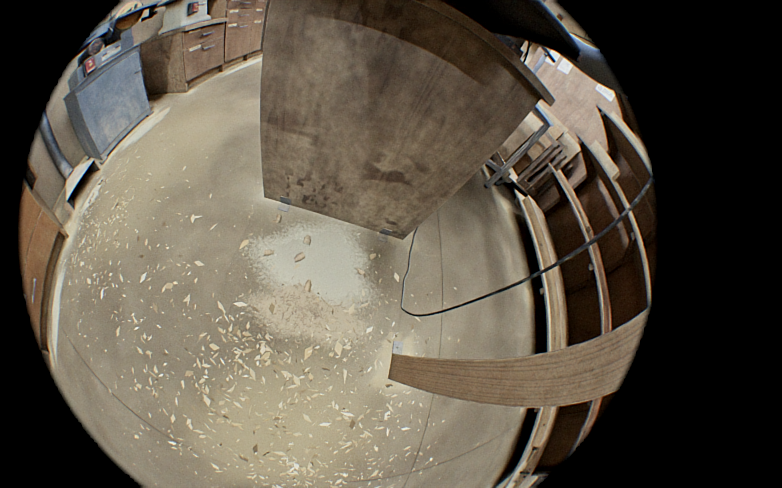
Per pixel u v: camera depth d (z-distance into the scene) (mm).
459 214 979
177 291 472
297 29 223
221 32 831
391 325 606
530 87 182
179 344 401
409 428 426
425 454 364
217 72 1215
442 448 378
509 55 147
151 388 284
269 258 610
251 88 1118
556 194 999
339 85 327
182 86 916
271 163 554
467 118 314
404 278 694
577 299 621
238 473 220
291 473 273
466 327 665
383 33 214
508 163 1007
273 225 669
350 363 518
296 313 553
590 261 570
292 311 552
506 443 345
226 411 348
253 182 731
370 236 750
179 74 814
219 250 576
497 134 314
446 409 478
